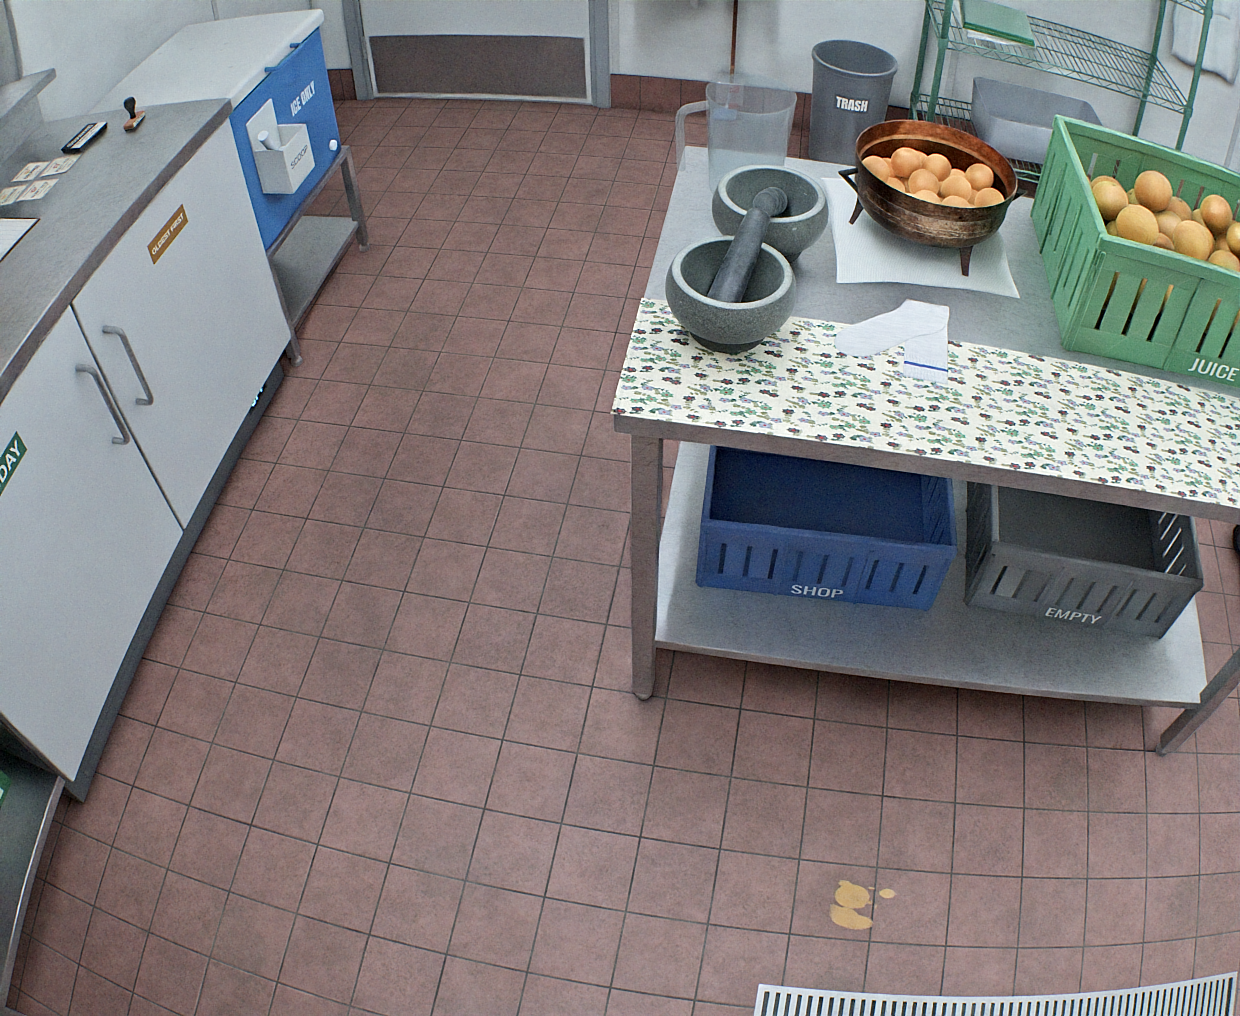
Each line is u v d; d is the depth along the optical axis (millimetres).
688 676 1967
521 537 2191
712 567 1779
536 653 2003
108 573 1724
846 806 1780
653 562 1542
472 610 2069
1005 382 1298
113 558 1738
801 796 1797
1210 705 1606
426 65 3403
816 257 1472
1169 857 1649
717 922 1641
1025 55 2900
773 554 1871
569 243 2884
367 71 3449
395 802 1789
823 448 1239
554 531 2201
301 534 2198
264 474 2315
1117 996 1468
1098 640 1737
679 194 1581
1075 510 1933
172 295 1818
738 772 1832
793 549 1702
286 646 2007
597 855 1727
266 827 1744
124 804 1751
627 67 3296
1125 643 1730
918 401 1272
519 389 2488
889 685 1945
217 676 1956
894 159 1454
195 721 1885
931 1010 1507
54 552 1534
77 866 1646
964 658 1724
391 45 3344
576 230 2927
